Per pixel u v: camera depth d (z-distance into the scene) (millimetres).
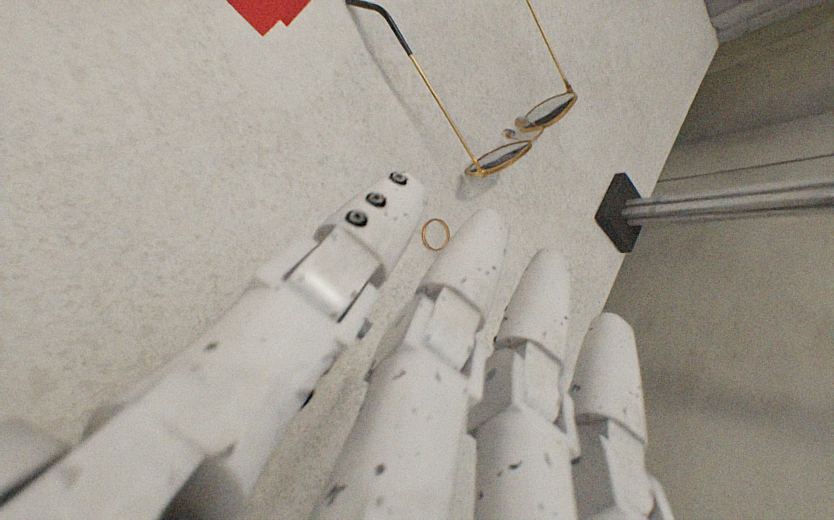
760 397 392
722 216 308
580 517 57
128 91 177
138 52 179
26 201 160
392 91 249
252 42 204
